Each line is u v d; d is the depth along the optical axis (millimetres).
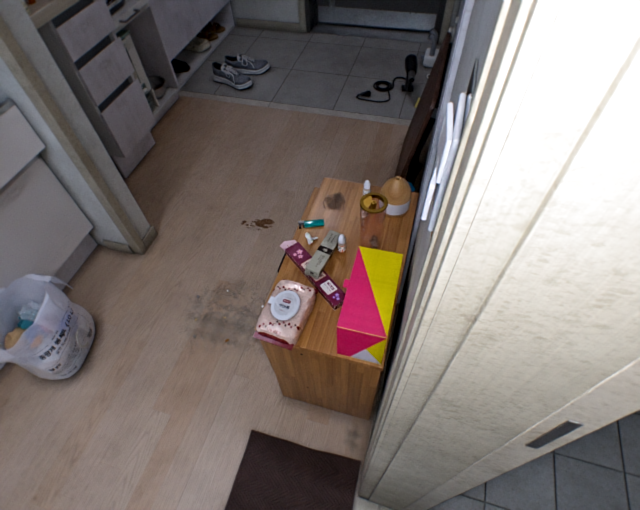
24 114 1283
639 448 1269
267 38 3027
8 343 1380
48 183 1494
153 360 1528
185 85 2688
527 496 1208
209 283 1725
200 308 1654
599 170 157
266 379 1462
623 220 172
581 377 285
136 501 1251
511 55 148
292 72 2719
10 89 1209
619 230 177
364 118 2371
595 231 181
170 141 2332
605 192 164
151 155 2263
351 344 912
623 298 210
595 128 145
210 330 1591
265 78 2690
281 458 1297
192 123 2426
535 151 164
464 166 204
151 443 1350
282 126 2364
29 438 1379
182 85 2681
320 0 2991
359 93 2530
